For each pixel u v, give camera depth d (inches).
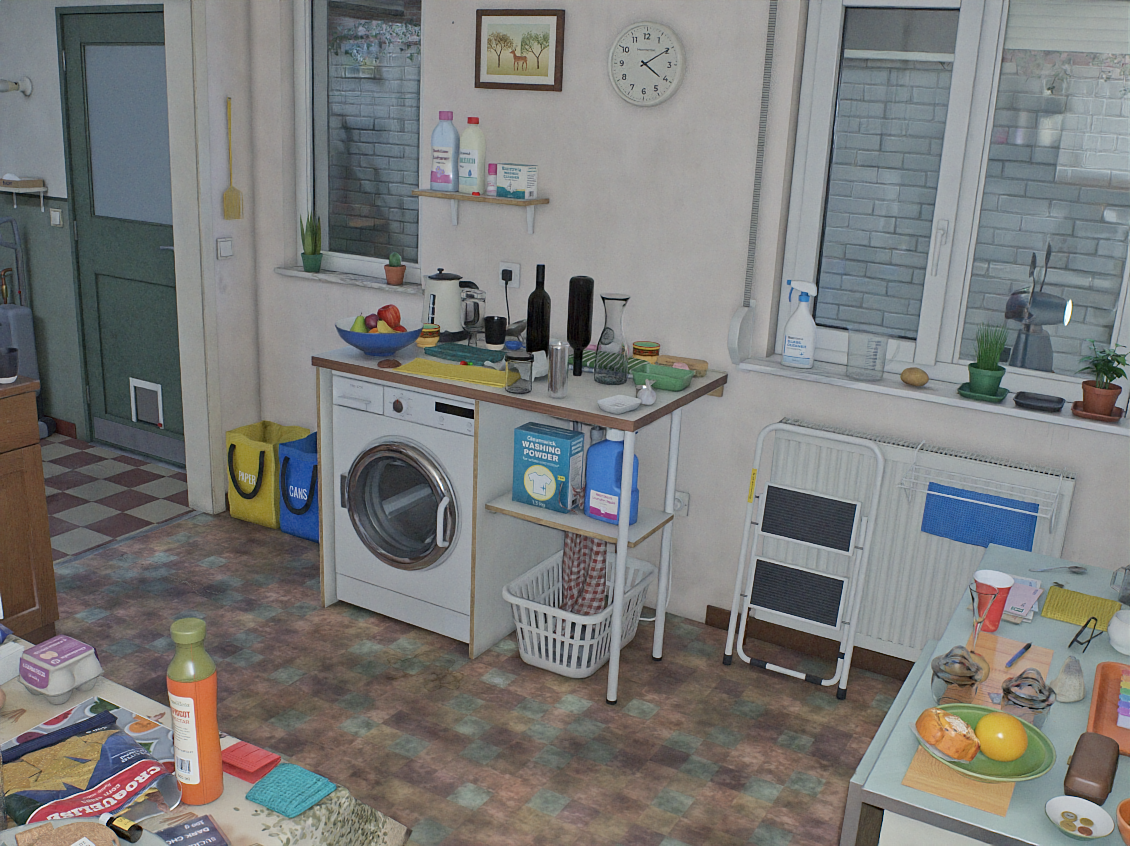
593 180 140.89
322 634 139.74
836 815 108.32
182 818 56.21
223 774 60.08
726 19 127.11
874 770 66.29
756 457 132.01
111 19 179.32
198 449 174.54
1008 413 116.87
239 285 172.45
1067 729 71.58
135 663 130.00
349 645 137.34
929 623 127.36
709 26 128.34
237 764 59.75
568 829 104.47
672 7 130.05
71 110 189.63
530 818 105.82
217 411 172.79
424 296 147.80
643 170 137.04
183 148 160.52
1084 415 113.98
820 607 130.06
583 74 138.03
